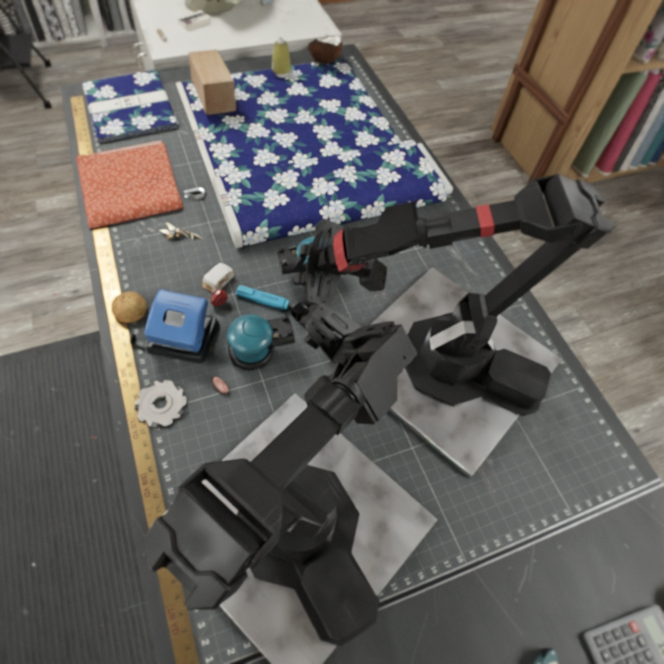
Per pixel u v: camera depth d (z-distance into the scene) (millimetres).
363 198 1268
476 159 2903
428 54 3468
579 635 832
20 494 1762
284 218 1215
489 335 921
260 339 1000
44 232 2408
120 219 1233
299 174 1301
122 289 1140
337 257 811
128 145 1395
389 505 909
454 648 811
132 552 1690
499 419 1013
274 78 1605
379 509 904
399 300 1152
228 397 1019
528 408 1015
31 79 3038
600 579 881
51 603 1593
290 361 1071
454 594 854
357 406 570
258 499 489
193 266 1187
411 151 1380
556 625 838
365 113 1539
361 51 3429
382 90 1612
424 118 3075
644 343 2299
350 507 894
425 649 808
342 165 1330
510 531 916
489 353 995
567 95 2444
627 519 940
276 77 1609
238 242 1196
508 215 724
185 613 813
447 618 834
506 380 998
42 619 1567
